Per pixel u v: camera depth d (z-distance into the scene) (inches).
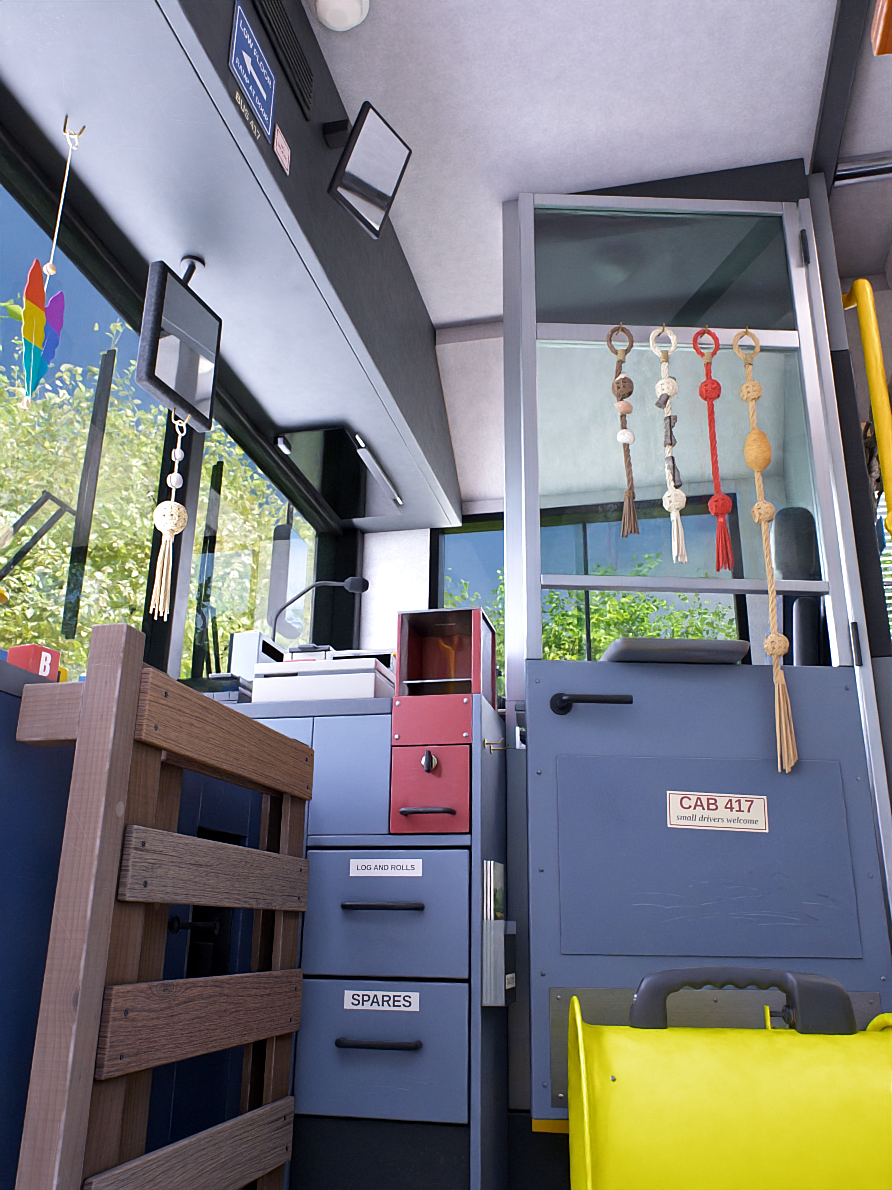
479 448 111.70
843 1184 39.60
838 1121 41.00
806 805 64.39
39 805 40.81
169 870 42.02
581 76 74.82
